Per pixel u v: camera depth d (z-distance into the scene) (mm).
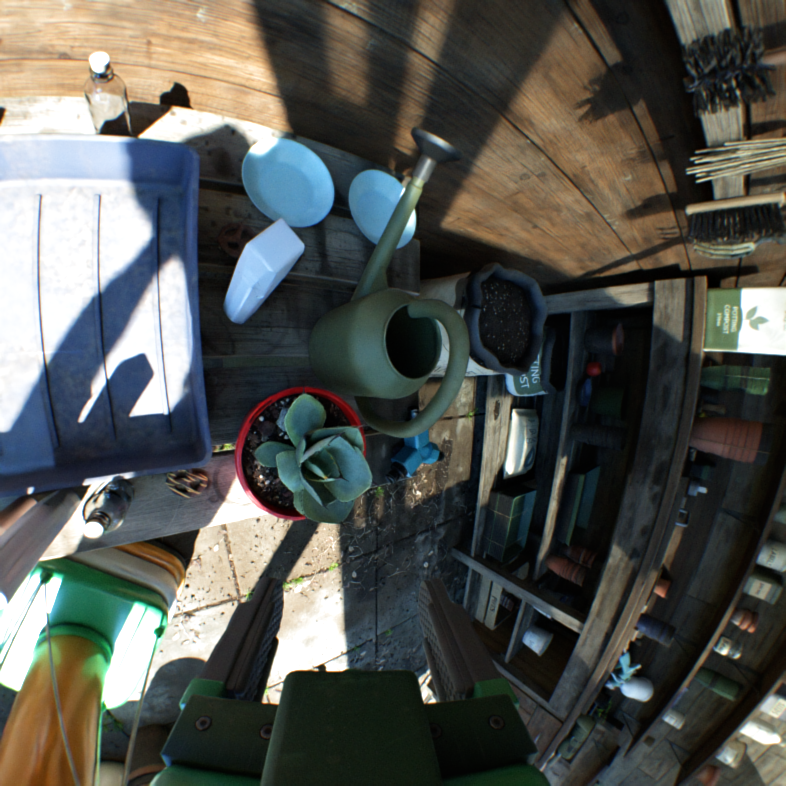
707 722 833
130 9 112
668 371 676
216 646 95
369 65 221
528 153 348
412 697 52
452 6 147
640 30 121
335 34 182
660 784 944
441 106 279
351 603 1263
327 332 323
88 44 127
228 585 936
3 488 181
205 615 905
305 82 240
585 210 476
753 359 753
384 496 1235
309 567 1101
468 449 1487
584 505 1306
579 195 432
